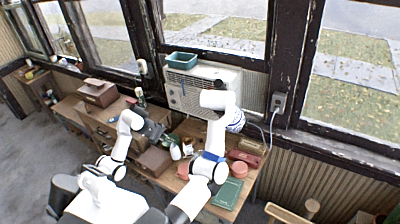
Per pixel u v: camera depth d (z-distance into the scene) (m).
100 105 1.725
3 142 2.820
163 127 1.140
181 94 1.362
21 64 2.963
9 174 2.332
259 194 1.852
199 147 1.462
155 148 1.386
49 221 1.852
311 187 1.441
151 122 1.067
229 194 1.143
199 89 1.263
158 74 1.581
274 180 1.616
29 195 2.088
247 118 1.371
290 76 1.038
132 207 0.643
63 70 2.483
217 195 1.145
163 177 1.300
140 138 1.434
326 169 1.270
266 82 1.206
